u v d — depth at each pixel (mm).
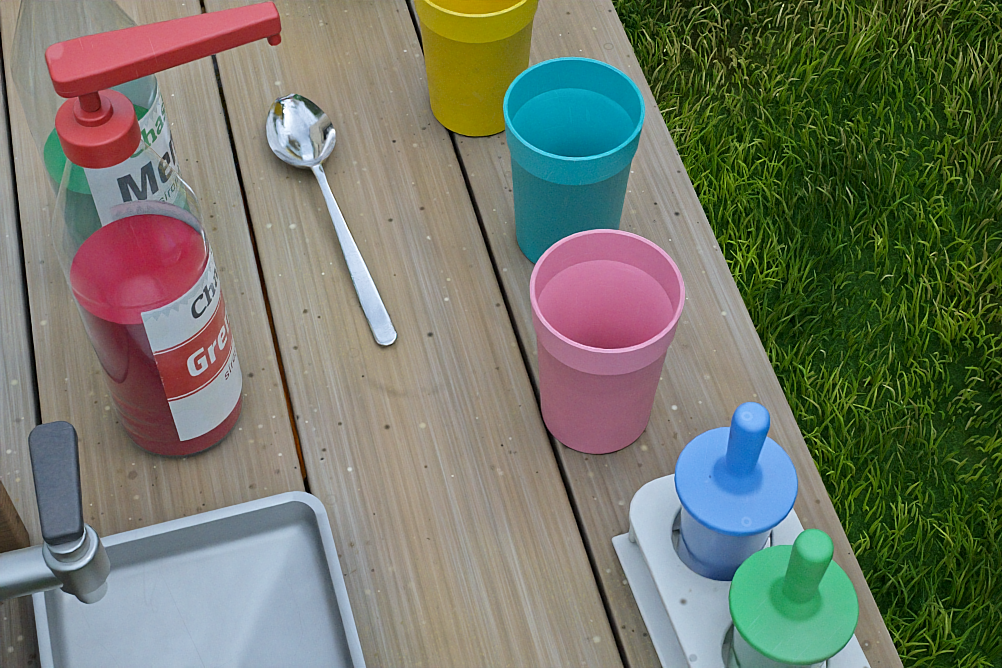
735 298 864
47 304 859
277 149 915
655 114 945
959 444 1714
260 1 1001
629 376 739
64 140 631
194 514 783
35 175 914
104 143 629
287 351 842
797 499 790
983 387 1759
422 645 743
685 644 687
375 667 736
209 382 758
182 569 763
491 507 786
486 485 794
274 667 733
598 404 759
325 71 965
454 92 902
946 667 1524
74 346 843
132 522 780
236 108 946
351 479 795
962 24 2072
